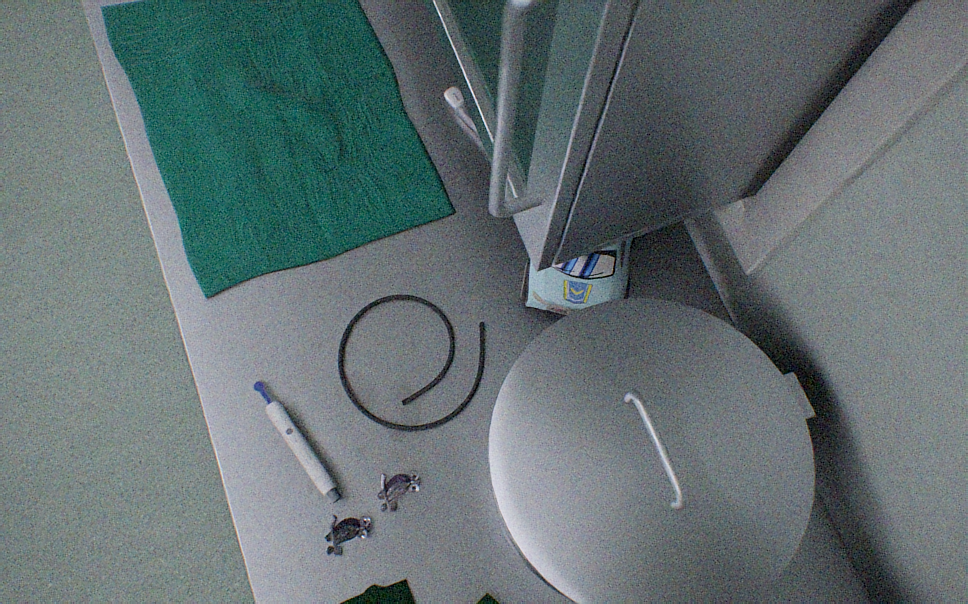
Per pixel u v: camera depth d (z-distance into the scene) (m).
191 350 0.874
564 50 0.470
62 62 1.952
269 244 0.908
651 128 0.544
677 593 0.654
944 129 0.524
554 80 0.506
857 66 0.577
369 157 0.940
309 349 0.876
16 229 1.829
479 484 0.837
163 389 1.729
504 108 0.482
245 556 0.814
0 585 1.615
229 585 1.618
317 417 0.855
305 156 0.936
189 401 1.722
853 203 0.637
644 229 0.753
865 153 0.578
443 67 0.979
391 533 0.822
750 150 0.657
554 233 0.669
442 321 0.887
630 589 0.655
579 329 0.717
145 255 1.815
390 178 0.929
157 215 0.919
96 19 0.991
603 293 0.833
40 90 1.930
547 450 0.684
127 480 1.674
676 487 0.644
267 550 0.816
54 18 1.987
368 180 0.930
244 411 0.856
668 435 0.687
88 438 1.698
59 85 1.935
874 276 0.644
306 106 0.944
